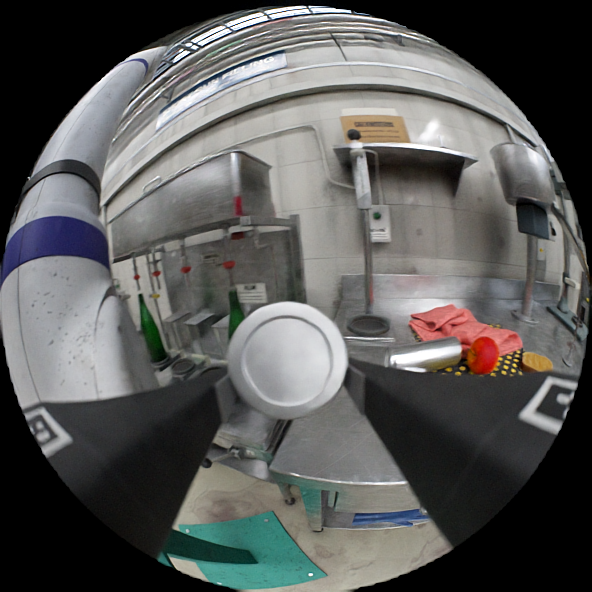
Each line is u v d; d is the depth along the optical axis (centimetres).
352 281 78.1
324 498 29.7
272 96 59.0
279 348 7.8
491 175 44.5
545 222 20.1
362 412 6.3
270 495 69.3
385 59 35.5
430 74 30.5
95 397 5.3
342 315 64.5
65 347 5.3
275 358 7.7
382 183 65.6
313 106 60.8
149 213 48.9
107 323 7.9
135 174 98.3
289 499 61.5
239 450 50.4
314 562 25.7
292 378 7.5
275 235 70.5
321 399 7.2
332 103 58.0
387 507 18.6
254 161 43.8
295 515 56.8
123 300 88.9
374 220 64.8
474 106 27.8
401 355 31.2
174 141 79.1
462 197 55.3
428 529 26.2
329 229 77.8
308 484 18.4
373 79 43.1
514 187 25.1
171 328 87.4
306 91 56.1
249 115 69.4
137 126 87.9
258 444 47.5
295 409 7.0
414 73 34.9
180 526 37.1
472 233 58.2
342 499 19.8
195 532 36.5
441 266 67.5
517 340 28.0
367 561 19.9
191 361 78.2
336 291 84.6
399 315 59.2
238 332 8.0
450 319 43.0
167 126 81.4
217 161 38.0
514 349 26.9
